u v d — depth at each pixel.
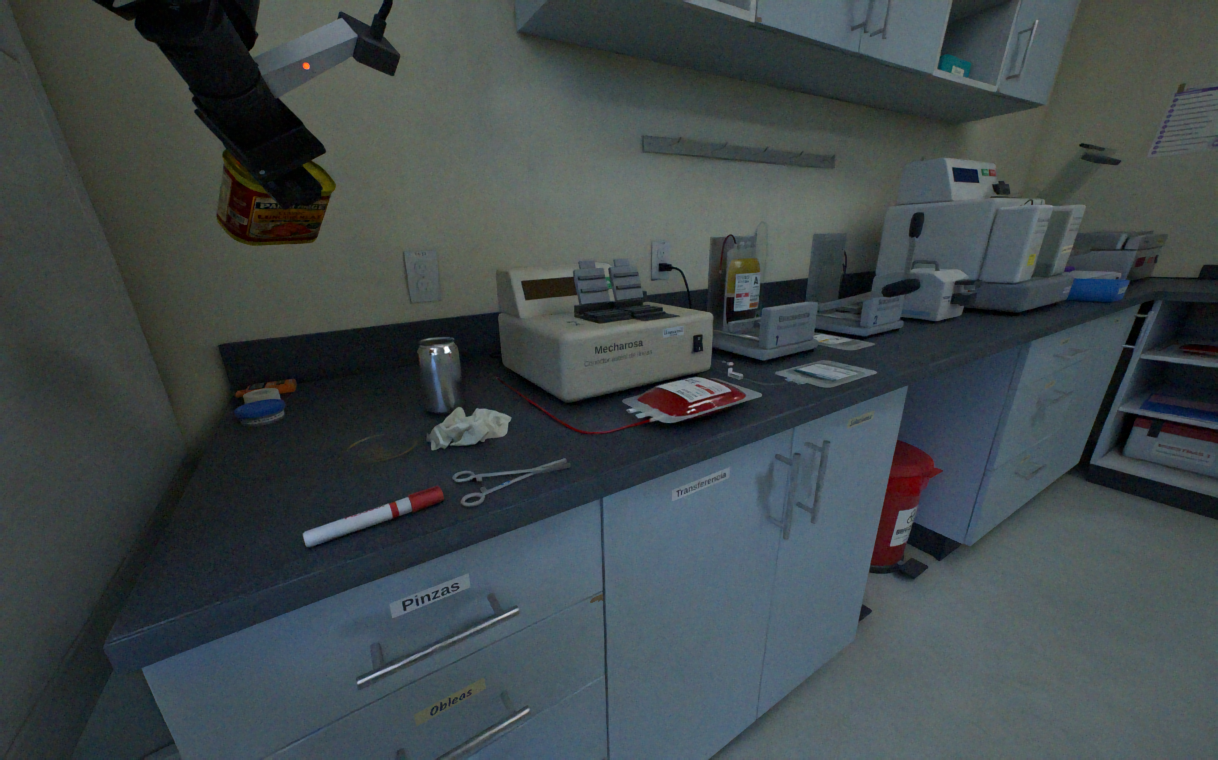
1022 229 1.368
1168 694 1.200
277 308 0.905
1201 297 1.743
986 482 1.487
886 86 1.465
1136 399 2.077
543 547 0.562
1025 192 2.576
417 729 0.534
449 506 0.492
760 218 1.552
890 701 1.175
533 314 0.871
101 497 0.561
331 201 0.904
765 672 0.987
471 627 0.489
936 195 1.537
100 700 0.933
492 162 1.046
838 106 1.607
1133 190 2.270
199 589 0.383
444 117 0.969
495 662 0.571
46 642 0.431
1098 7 2.265
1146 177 2.232
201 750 0.414
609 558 0.629
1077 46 2.338
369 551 0.424
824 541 0.967
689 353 0.865
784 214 1.610
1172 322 2.065
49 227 0.593
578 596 0.617
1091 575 1.588
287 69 0.413
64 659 0.451
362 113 0.892
